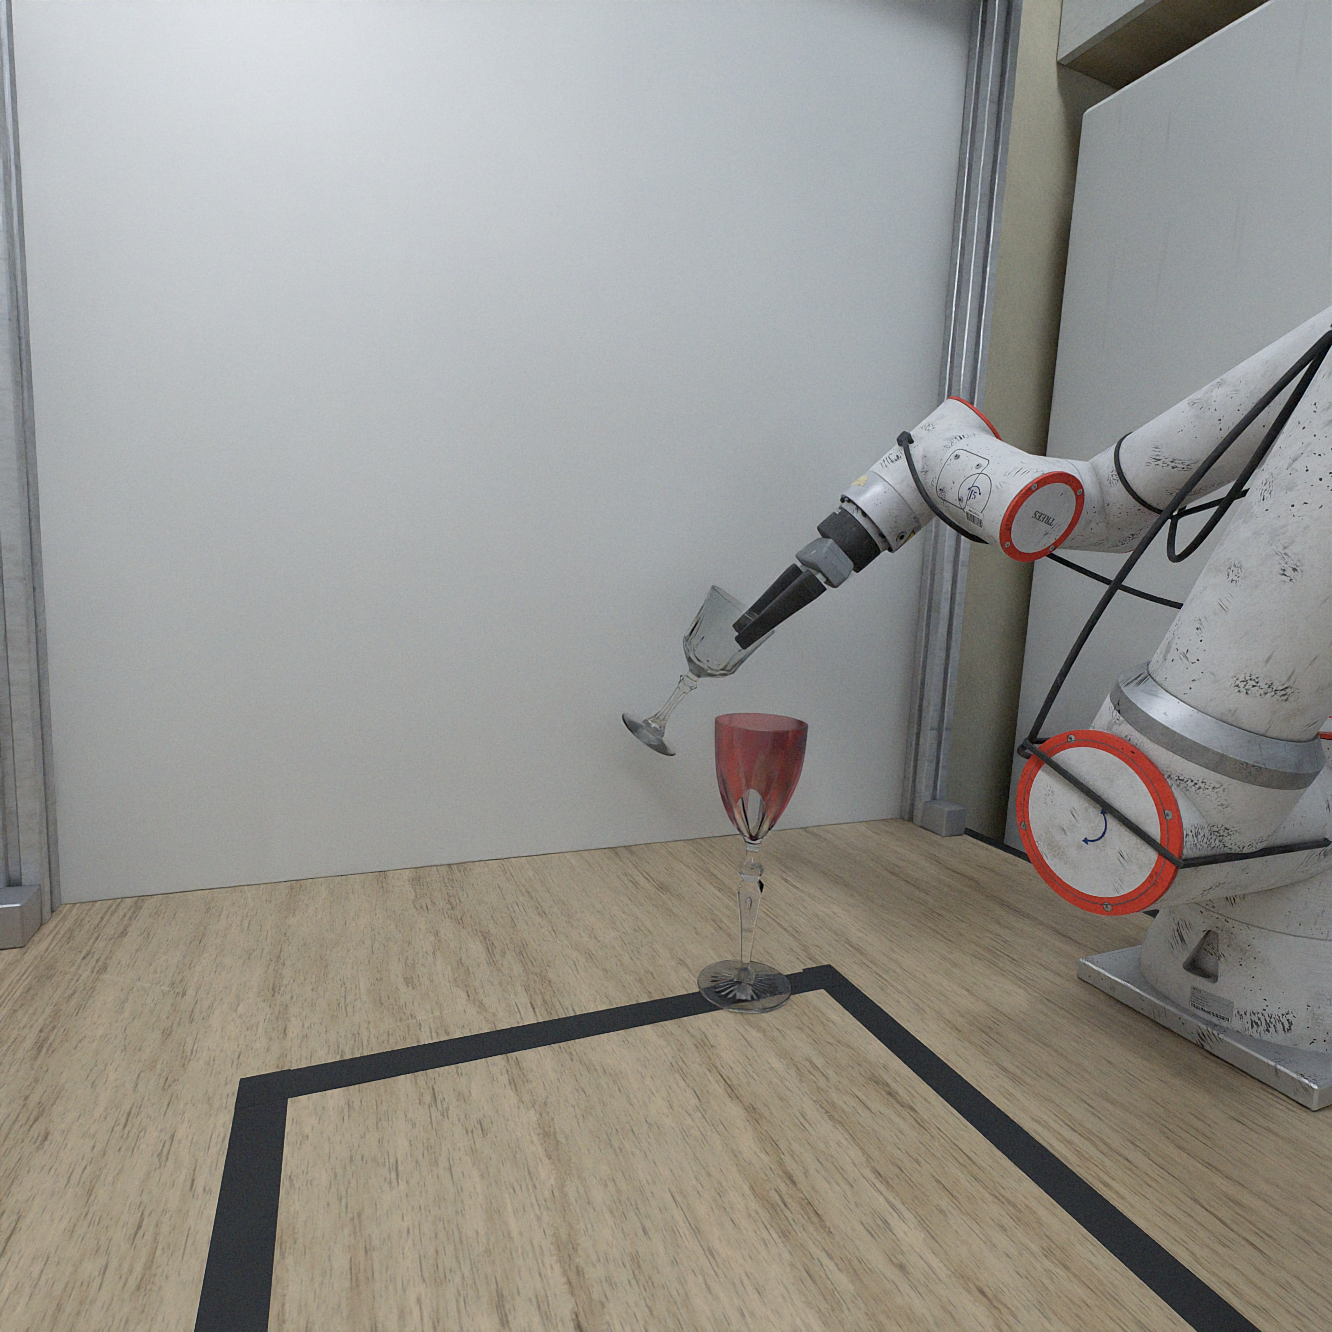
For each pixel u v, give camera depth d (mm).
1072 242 1073
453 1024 519
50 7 582
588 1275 339
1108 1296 342
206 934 624
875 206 887
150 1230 351
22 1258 334
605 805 855
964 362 919
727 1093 463
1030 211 1111
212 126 631
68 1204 363
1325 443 377
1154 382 967
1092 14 1038
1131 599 996
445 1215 367
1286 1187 411
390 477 721
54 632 635
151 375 638
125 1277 328
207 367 652
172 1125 416
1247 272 867
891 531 727
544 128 733
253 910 670
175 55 615
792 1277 343
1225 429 564
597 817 853
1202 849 439
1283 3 833
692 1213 375
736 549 876
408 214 697
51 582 630
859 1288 340
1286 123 831
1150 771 447
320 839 740
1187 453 590
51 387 613
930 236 923
